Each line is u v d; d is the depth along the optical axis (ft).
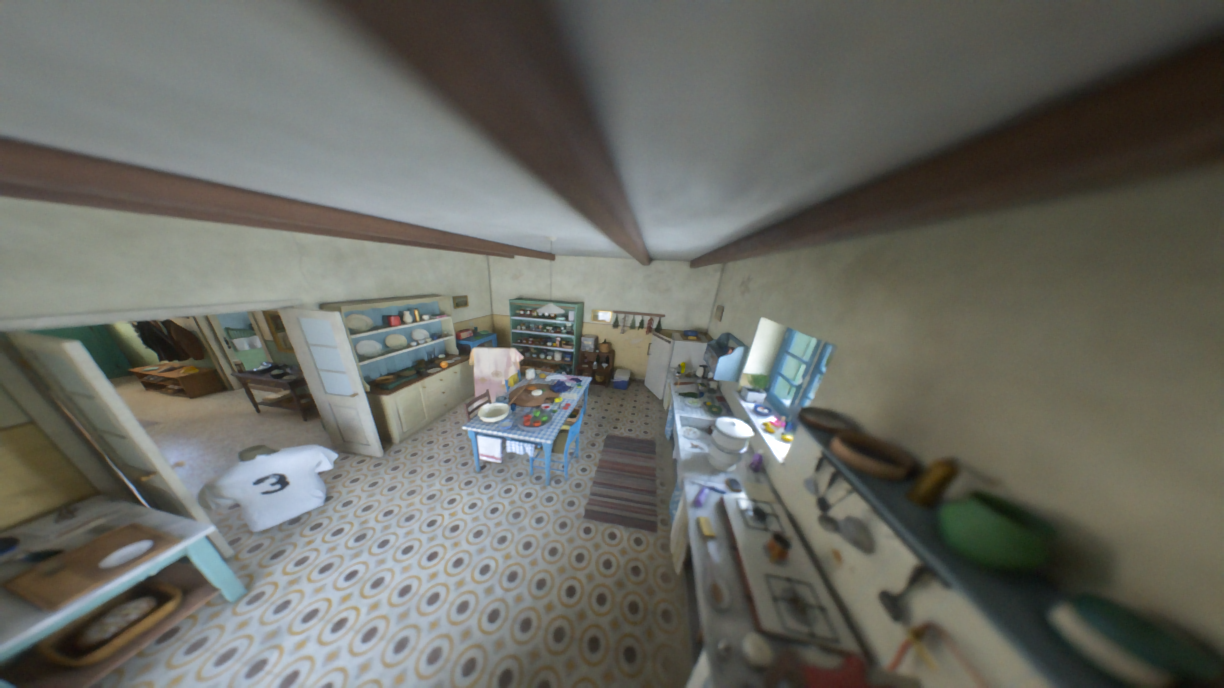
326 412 8.058
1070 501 1.851
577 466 8.609
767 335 7.617
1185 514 1.468
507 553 5.870
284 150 2.118
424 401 9.940
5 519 4.096
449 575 5.394
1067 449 1.898
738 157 1.799
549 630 4.655
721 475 5.741
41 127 1.945
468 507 6.932
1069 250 2.035
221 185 3.240
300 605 4.801
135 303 4.856
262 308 6.452
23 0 0.923
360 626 4.571
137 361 12.771
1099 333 1.841
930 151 1.583
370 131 1.725
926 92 1.115
